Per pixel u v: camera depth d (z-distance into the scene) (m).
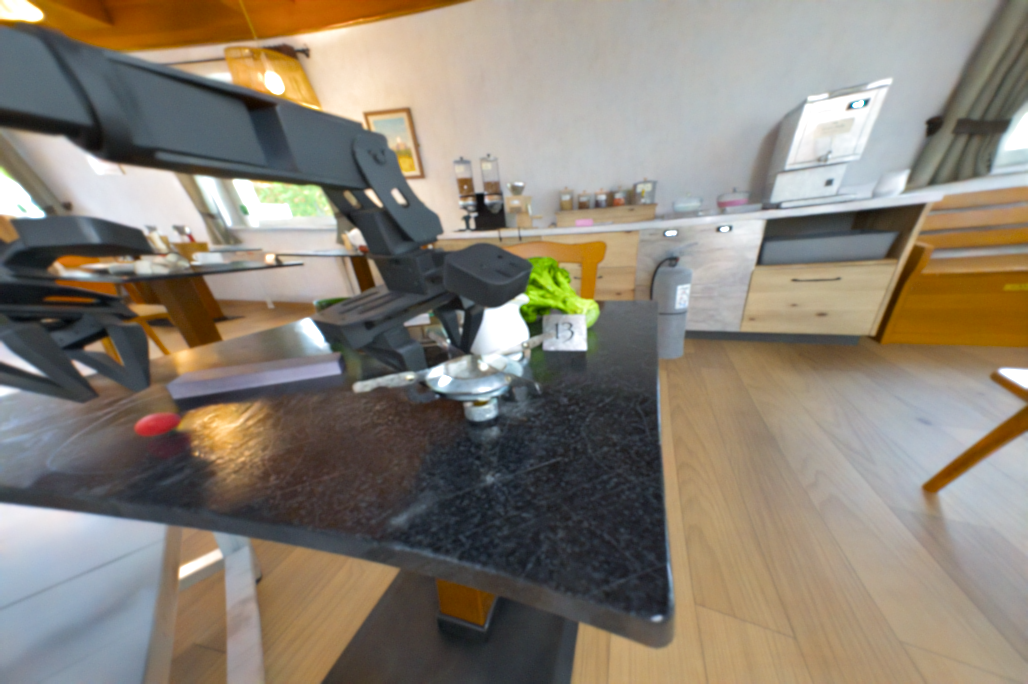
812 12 2.187
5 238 1.760
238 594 0.820
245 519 0.258
